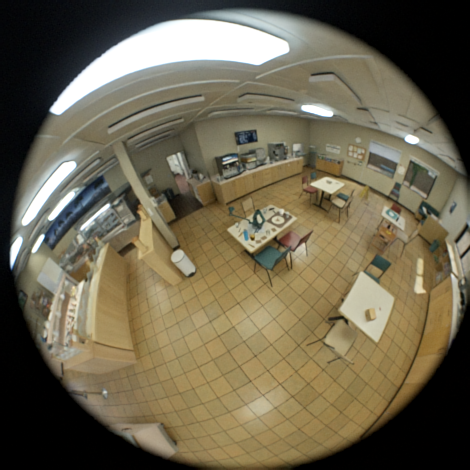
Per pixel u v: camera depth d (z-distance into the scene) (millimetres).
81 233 2357
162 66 236
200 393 1086
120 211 2922
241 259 2859
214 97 1171
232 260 2876
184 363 1465
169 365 1413
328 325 1606
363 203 3629
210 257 3027
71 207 2639
